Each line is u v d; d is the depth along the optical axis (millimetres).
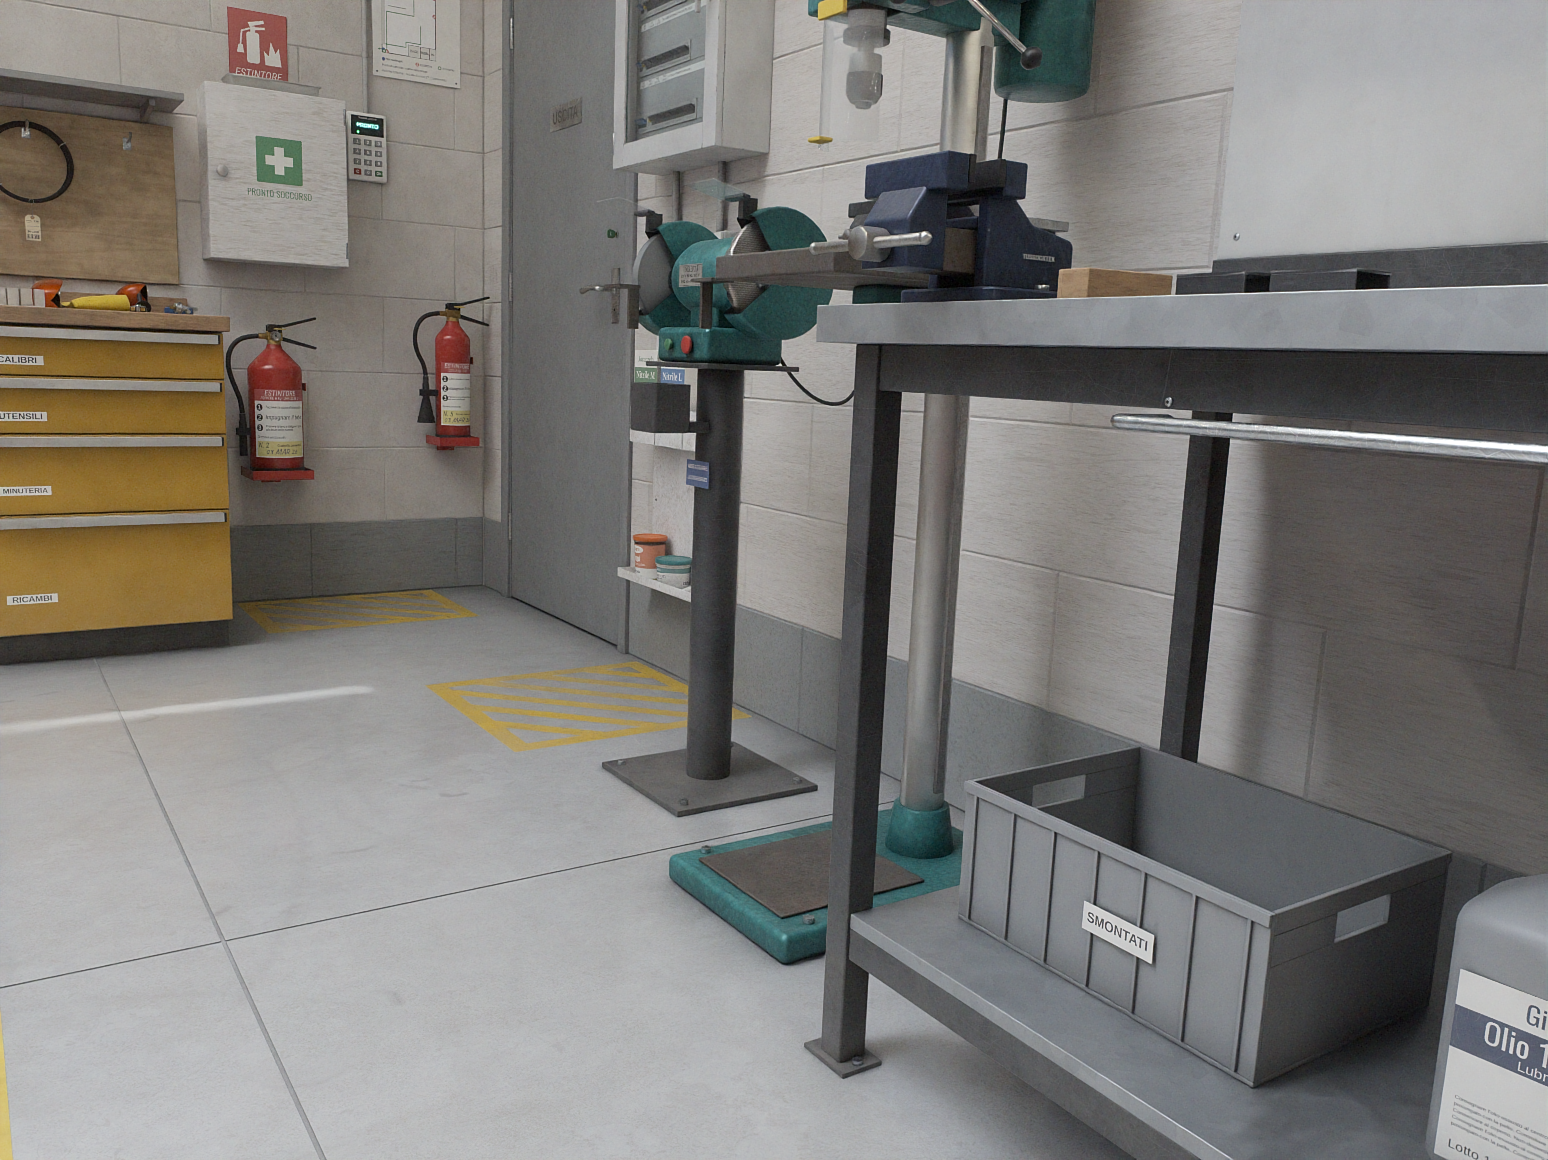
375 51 3953
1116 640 2019
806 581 2751
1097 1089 1142
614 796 2369
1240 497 1808
